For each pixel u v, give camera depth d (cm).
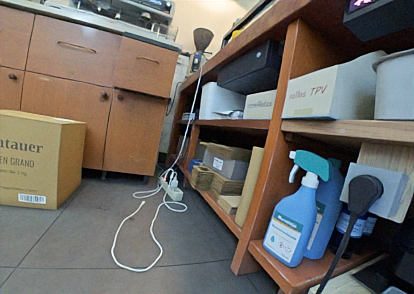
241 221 48.5
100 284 32.5
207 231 64.3
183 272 41.6
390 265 31.7
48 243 39.1
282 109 38.1
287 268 32.6
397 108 18.1
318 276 31.0
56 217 50.3
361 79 26.3
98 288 31.4
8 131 45.3
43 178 51.2
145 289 34.1
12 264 30.1
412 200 44.2
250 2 171.6
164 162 171.0
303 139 39.1
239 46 57.4
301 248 32.1
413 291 26.5
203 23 159.3
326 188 35.9
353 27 27.1
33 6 60.6
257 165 46.4
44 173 51.1
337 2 28.2
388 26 24.1
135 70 77.5
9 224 40.7
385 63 19.4
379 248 44.7
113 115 84.4
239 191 69.1
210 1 157.1
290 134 37.9
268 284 41.4
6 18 59.7
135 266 40.1
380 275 30.6
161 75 82.0
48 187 52.2
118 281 34.5
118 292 31.8
